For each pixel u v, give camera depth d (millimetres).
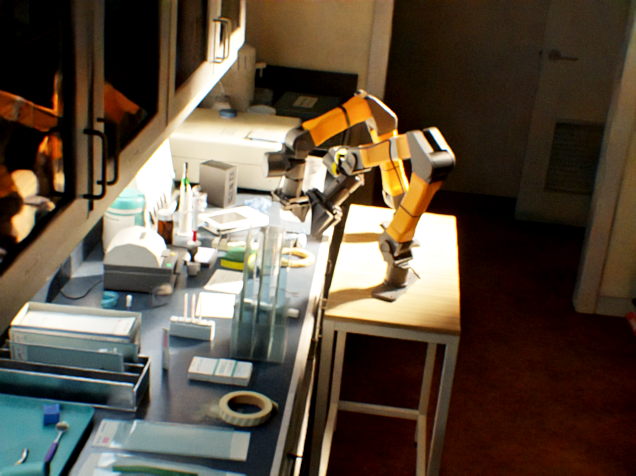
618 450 3597
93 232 2693
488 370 4084
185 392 2055
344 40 4351
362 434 3556
